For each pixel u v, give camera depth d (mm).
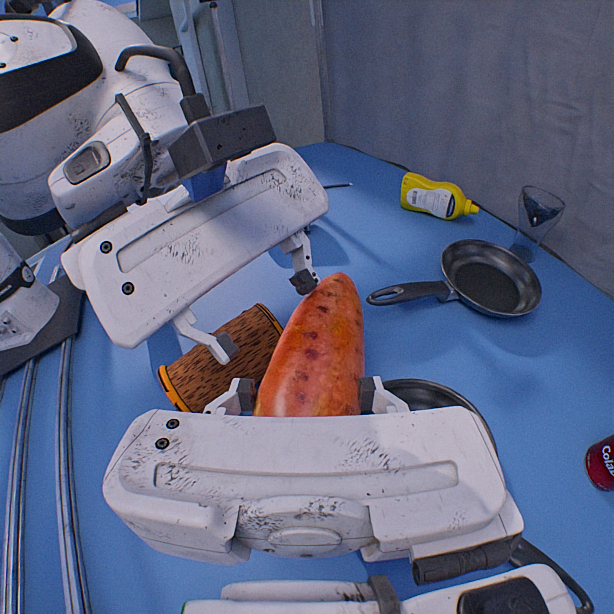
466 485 101
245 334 336
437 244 567
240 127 114
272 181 212
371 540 105
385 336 424
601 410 281
